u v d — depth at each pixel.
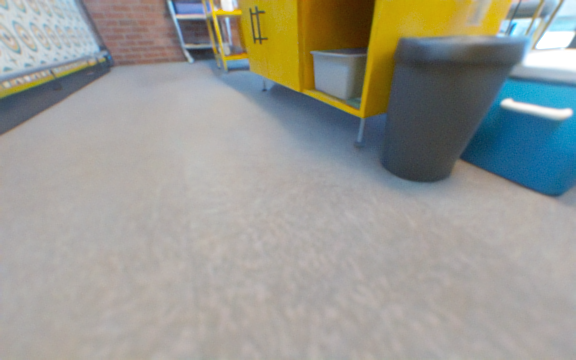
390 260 0.354
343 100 0.684
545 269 0.333
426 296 0.305
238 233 0.411
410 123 0.456
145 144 0.766
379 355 0.251
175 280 0.336
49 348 0.266
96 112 1.119
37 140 0.826
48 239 0.413
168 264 0.360
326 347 0.259
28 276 0.349
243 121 0.938
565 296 0.300
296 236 0.401
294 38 0.750
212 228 0.424
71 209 0.484
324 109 1.049
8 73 0.939
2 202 0.512
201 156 0.678
